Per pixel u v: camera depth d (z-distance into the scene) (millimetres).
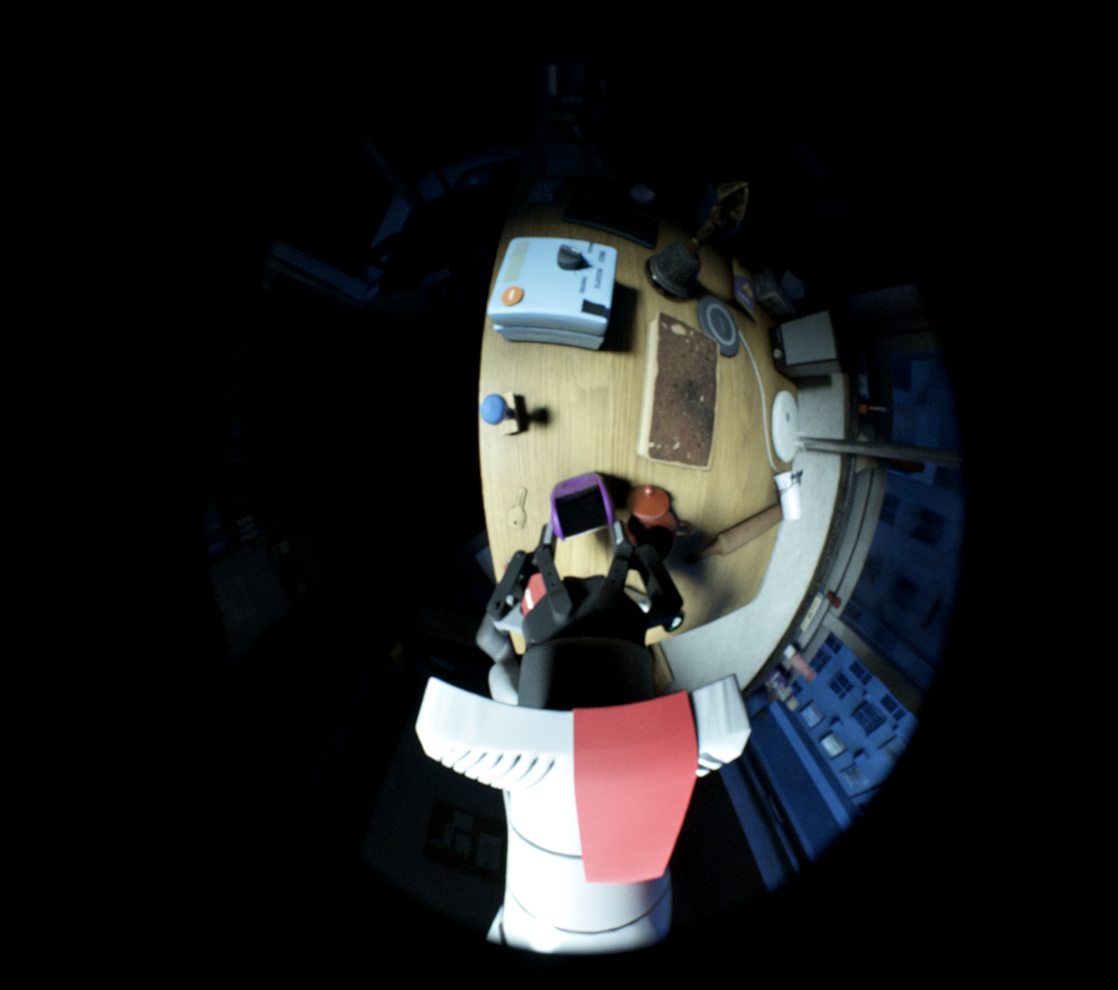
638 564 153
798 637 250
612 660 67
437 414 830
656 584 126
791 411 221
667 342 178
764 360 212
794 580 271
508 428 204
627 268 169
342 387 576
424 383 765
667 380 190
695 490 264
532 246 104
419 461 880
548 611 113
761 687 324
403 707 2135
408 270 236
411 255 209
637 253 160
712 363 186
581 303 130
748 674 345
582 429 229
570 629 103
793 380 223
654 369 186
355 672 613
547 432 226
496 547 258
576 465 240
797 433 229
